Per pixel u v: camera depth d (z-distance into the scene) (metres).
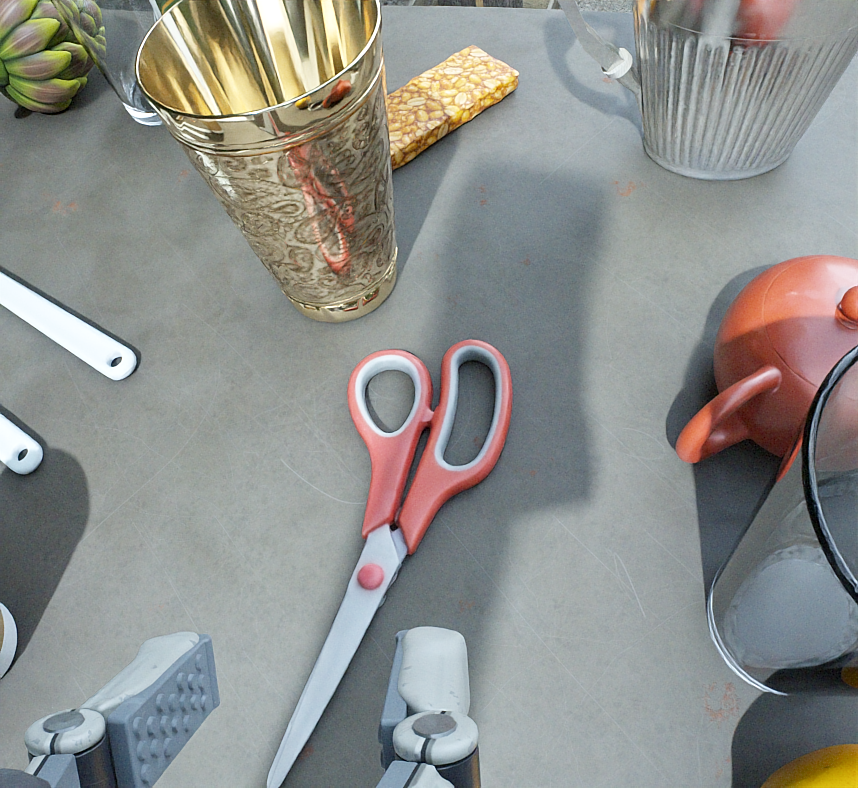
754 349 0.272
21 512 0.339
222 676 0.291
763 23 0.280
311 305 0.350
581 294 0.357
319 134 0.245
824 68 0.306
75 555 0.325
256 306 0.379
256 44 0.296
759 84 0.311
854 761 0.205
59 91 0.452
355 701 0.281
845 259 0.280
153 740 0.113
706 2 0.279
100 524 0.331
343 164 0.265
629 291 0.354
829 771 0.205
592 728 0.265
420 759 0.092
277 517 0.322
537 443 0.323
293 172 0.256
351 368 0.353
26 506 0.340
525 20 0.465
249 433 0.344
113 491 0.338
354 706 0.280
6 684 0.299
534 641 0.283
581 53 0.442
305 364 0.358
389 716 0.104
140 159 0.447
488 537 0.306
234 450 0.340
